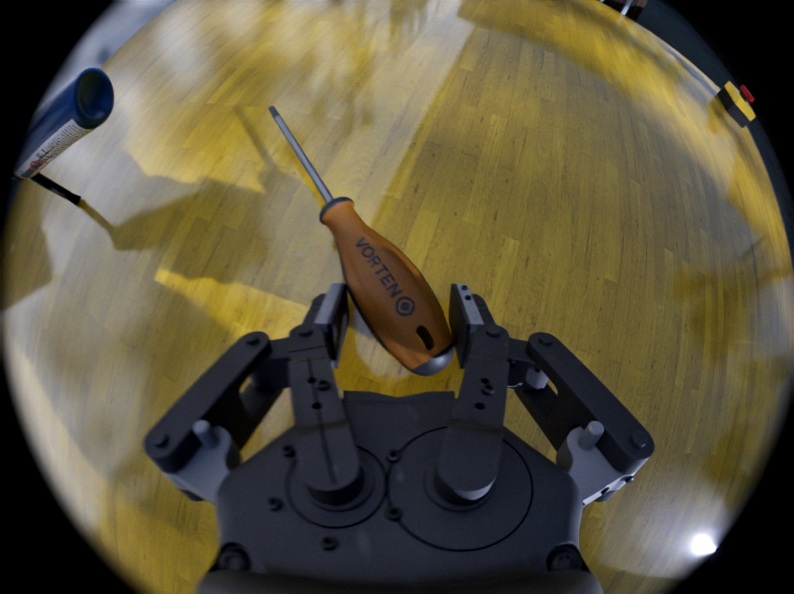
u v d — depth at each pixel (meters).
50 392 0.122
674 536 0.113
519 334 0.154
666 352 0.154
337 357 0.118
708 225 0.186
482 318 0.120
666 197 0.188
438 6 0.247
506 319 0.156
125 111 0.198
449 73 0.207
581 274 0.165
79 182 0.174
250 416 0.088
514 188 0.178
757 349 0.156
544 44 0.236
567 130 0.197
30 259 0.150
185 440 0.057
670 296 0.164
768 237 0.199
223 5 0.262
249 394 0.097
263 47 0.216
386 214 0.169
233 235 0.163
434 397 0.078
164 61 0.222
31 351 0.127
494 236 0.168
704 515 0.114
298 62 0.207
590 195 0.181
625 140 0.202
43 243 0.155
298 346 0.094
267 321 0.151
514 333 0.154
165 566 0.099
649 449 0.052
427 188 0.175
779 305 0.172
